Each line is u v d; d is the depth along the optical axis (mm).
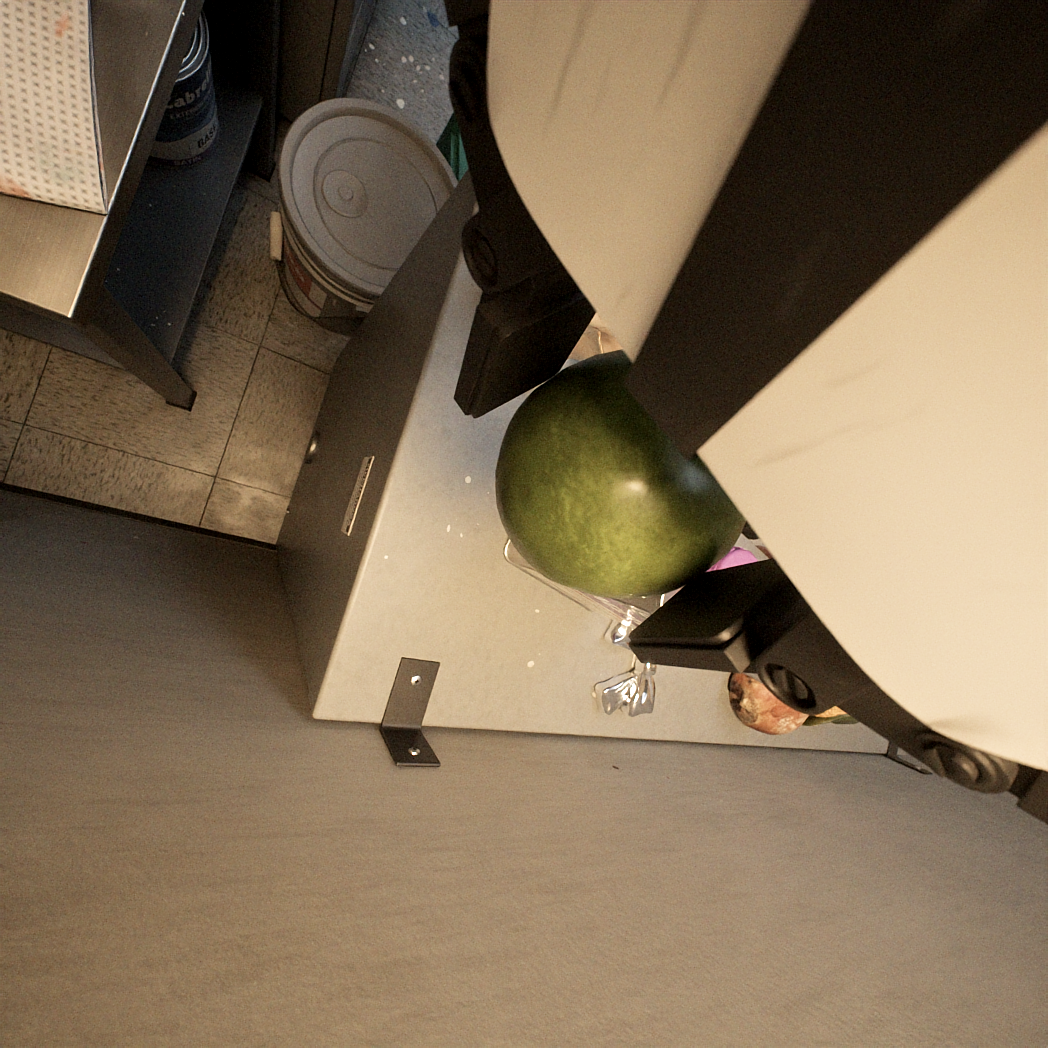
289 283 1023
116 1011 132
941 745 68
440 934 187
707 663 93
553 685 414
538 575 363
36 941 143
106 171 330
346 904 188
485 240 81
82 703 270
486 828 263
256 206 1016
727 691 533
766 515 54
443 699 364
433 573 350
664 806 353
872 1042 195
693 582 129
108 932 152
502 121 54
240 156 793
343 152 775
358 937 175
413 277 491
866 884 325
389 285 644
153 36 335
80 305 333
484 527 367
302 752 285
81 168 314
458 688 370
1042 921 346
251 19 667
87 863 173
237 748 270
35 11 298
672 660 105
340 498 488
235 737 281
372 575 329
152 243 749
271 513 1088
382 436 395
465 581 363
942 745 68
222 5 784
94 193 319
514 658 392
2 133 297
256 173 1003
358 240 799
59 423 899
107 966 142
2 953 138
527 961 186
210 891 176
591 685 435
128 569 563
